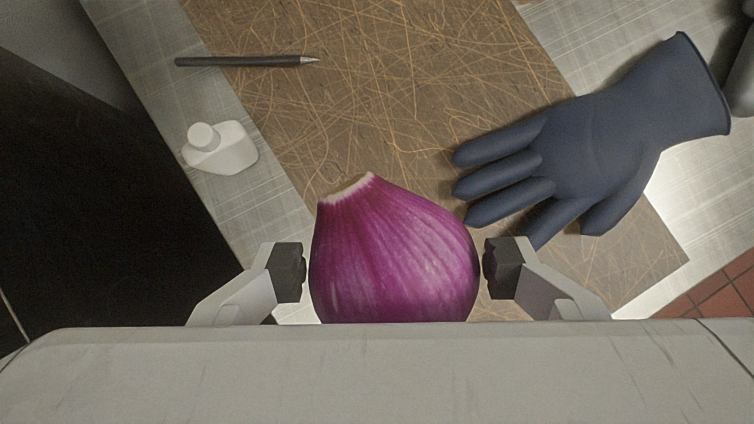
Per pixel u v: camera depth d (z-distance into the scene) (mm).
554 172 337
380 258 123
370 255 124
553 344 87
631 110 346
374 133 371
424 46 380
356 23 380
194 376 84
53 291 332
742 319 91
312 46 377
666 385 78
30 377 85
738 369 80
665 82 357
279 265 127
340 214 134
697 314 1285
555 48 386
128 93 734
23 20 504
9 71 459
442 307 125
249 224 362
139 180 606
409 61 378
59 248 368
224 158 318
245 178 366
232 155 321
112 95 715
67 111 528
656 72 357
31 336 290
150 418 76
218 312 109
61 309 329
